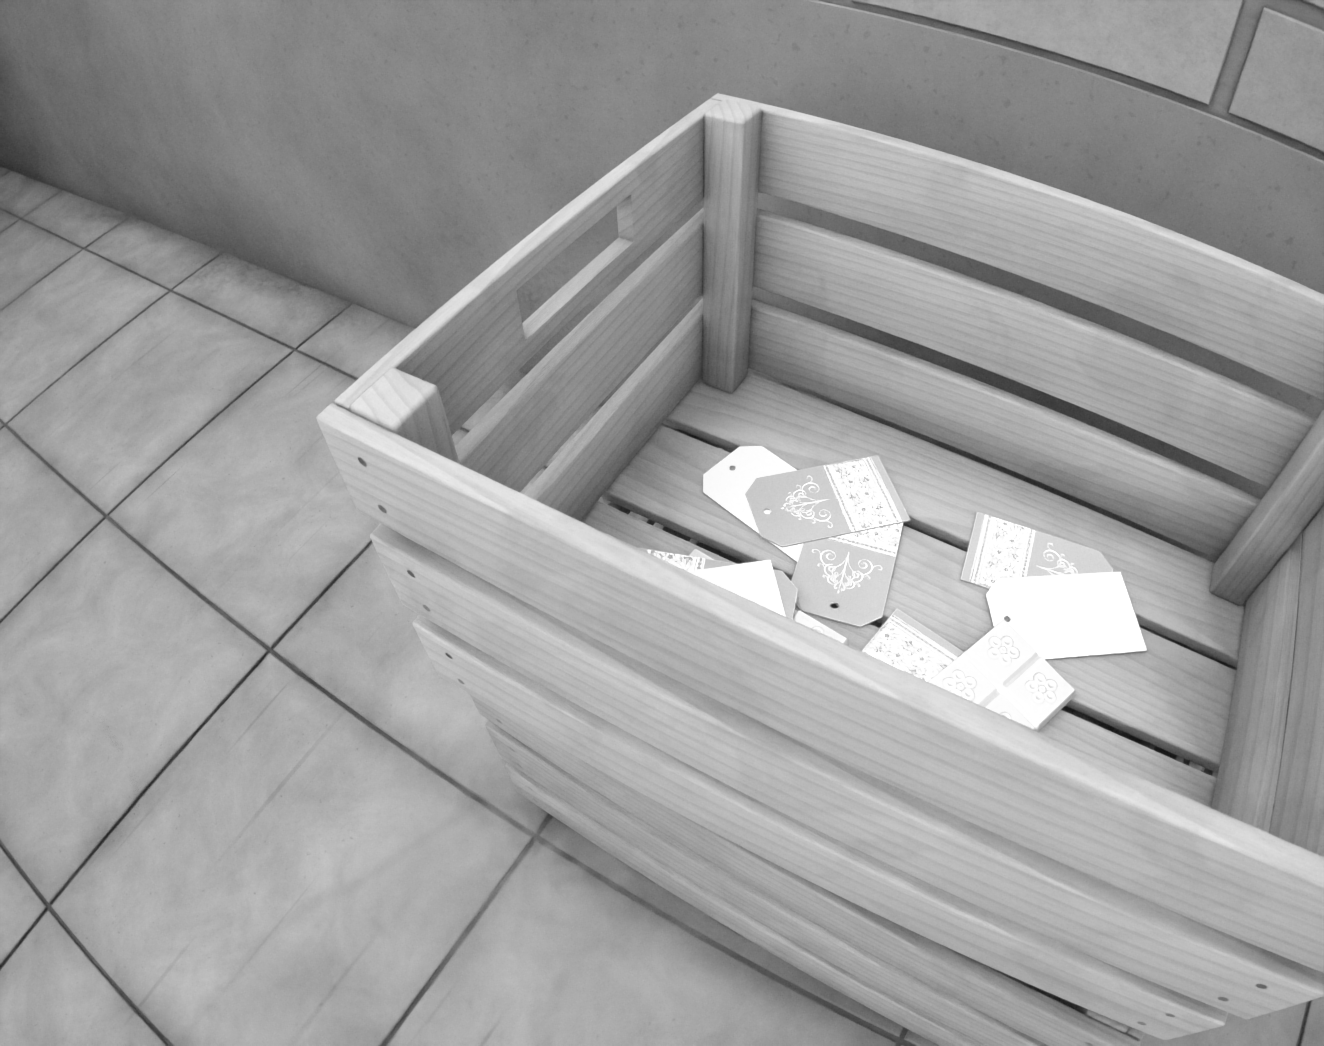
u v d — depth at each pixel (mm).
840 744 250
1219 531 457
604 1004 523
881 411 542
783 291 514
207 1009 504
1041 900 259
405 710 665
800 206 584
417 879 577
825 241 471
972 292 444
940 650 443
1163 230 363
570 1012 519
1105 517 501
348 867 580
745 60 521
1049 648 442
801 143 433
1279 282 341
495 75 636
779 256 496
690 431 556
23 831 577
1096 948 266
